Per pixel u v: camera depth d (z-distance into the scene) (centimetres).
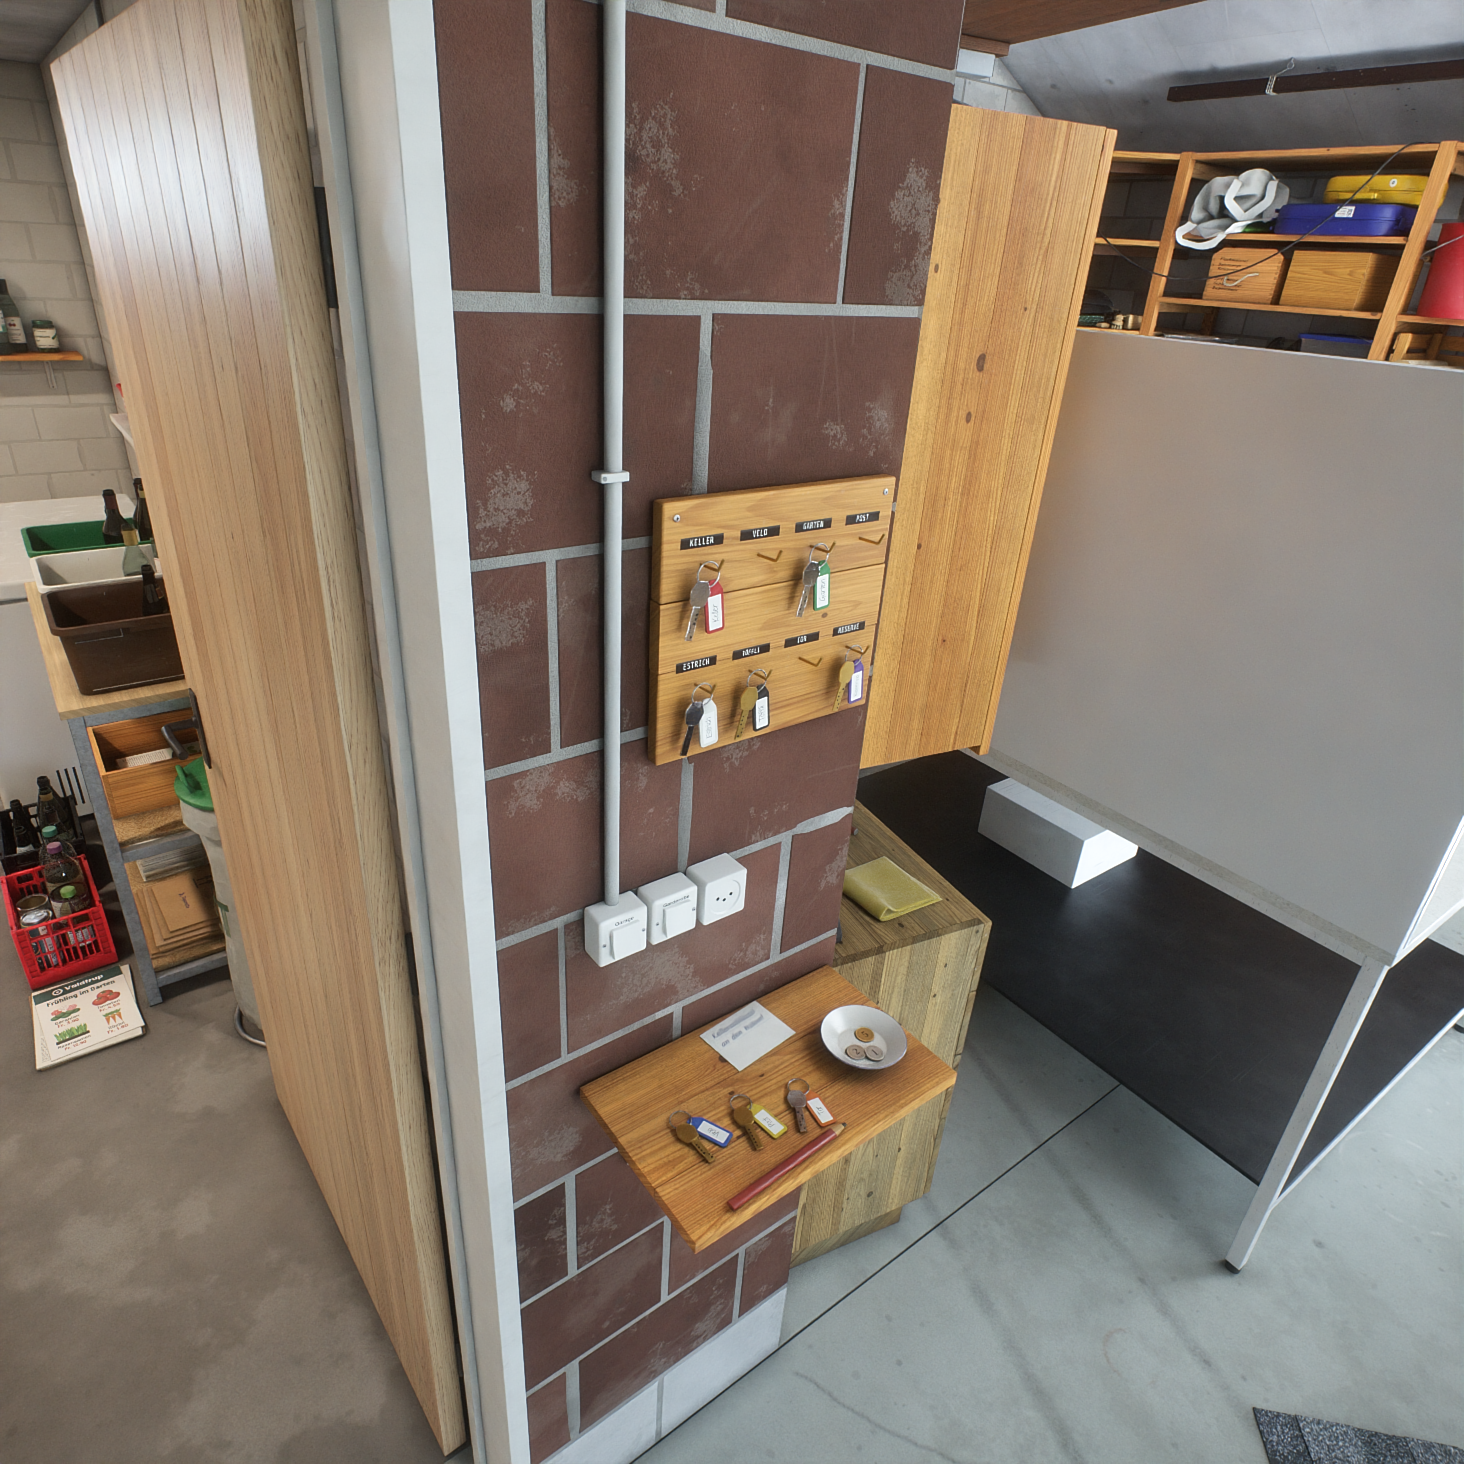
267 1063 230.4
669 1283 143.2
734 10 72.5
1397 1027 231.3
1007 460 123.6
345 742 96.6
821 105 80.2
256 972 195.5
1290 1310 189.1
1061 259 113.8
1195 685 171.7
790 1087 113.3
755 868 115.8
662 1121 107.8
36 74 370.4
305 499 85.9
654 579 88.0
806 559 97.3
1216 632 166.4
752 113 76.7
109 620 231.5
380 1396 165.8
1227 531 160.9
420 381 69.4
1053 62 367.5
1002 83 385.1
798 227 83.6
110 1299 178.1
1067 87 378.8
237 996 235.7
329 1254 188.3
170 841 231.2
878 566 104.4
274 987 179.9
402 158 63.0
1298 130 346.6
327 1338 174.0
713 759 103.8
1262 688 162.1
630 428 81.4
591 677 89.4
